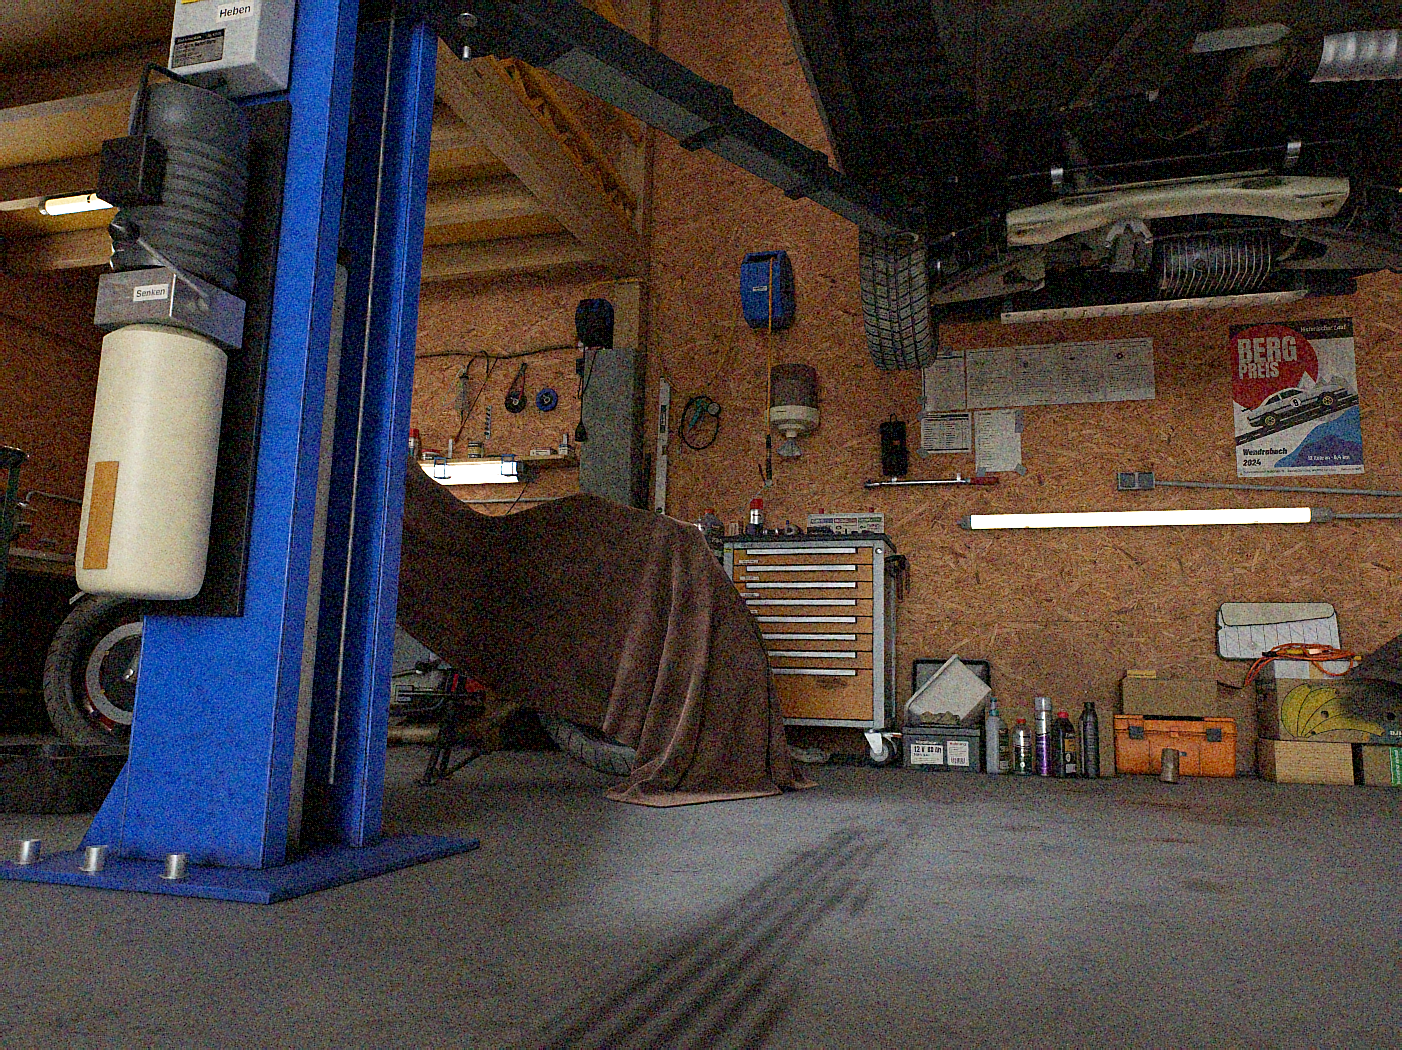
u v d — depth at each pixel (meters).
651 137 5.740
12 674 5.580
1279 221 3.127
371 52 2.083
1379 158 2.984
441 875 1.606
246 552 1.617
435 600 3.017
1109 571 4.748
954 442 5.040
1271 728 4.222
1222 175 2.921
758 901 1.467
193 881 1.422
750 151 2.509
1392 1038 0.927
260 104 1.737
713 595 3.169
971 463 5.003
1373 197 3.411
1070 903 1.511
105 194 1.507
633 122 5.549
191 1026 0.876
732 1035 0.889
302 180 1.705
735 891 1.537
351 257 1.872
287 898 1.395
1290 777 4.068
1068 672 4.727
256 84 1.718
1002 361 5.038
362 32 1.935
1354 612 4.443
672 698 3.057
